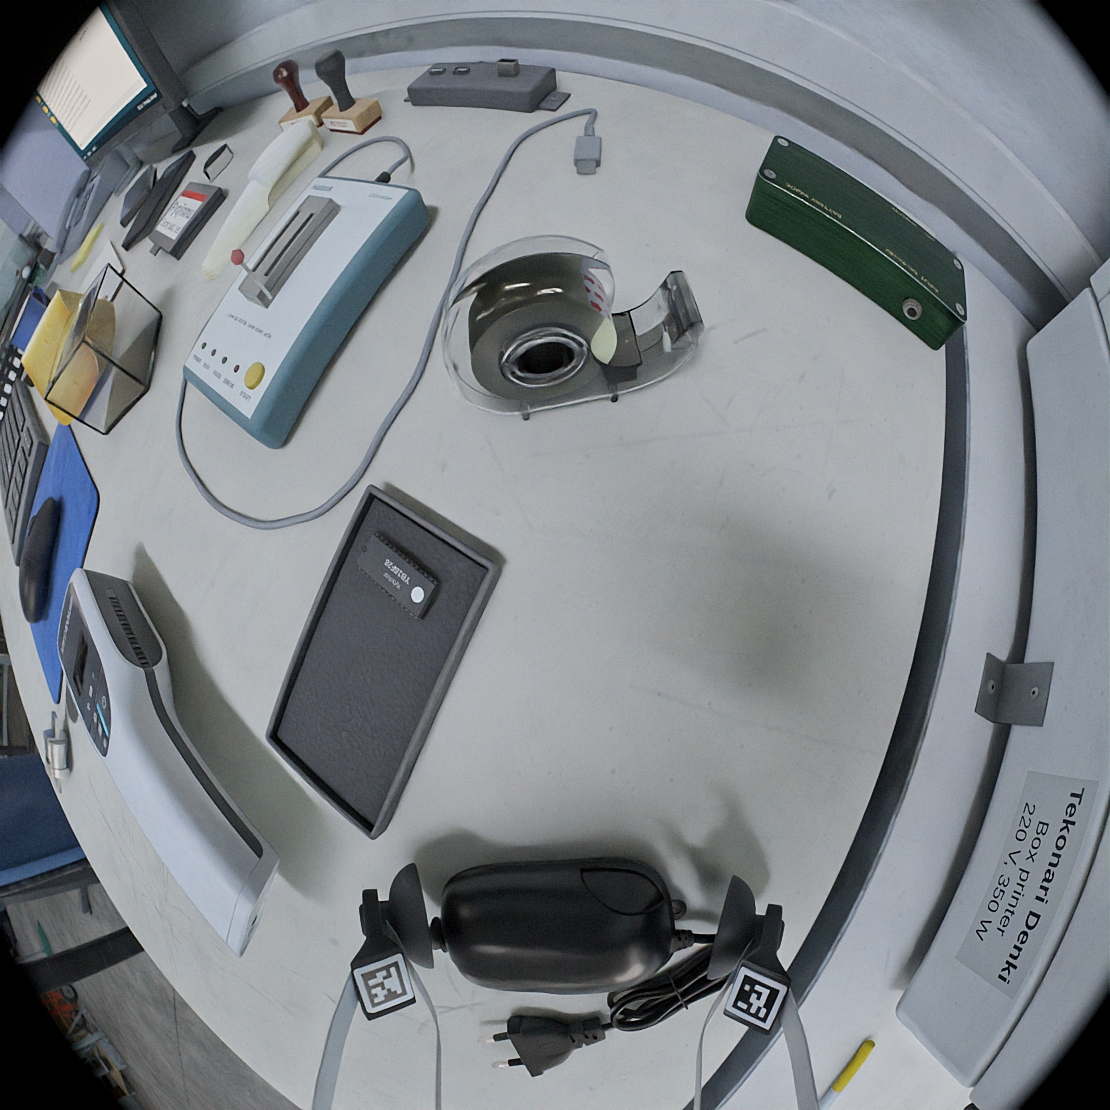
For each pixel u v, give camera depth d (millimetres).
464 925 125
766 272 204
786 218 191
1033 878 79
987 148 121
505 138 235
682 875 154
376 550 170
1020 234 147
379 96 266
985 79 89
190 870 105
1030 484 174
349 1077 130
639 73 246
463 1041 139
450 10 206
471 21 232
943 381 189
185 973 138
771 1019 85
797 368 192
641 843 158
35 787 314
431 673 168
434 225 221
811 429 186
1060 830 76
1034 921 65
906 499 178
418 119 250
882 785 171
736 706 166
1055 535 136
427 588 166
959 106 120
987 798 144
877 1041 118
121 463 210
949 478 196
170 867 105
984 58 77
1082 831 63
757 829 156
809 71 166
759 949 103
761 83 209
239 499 195
